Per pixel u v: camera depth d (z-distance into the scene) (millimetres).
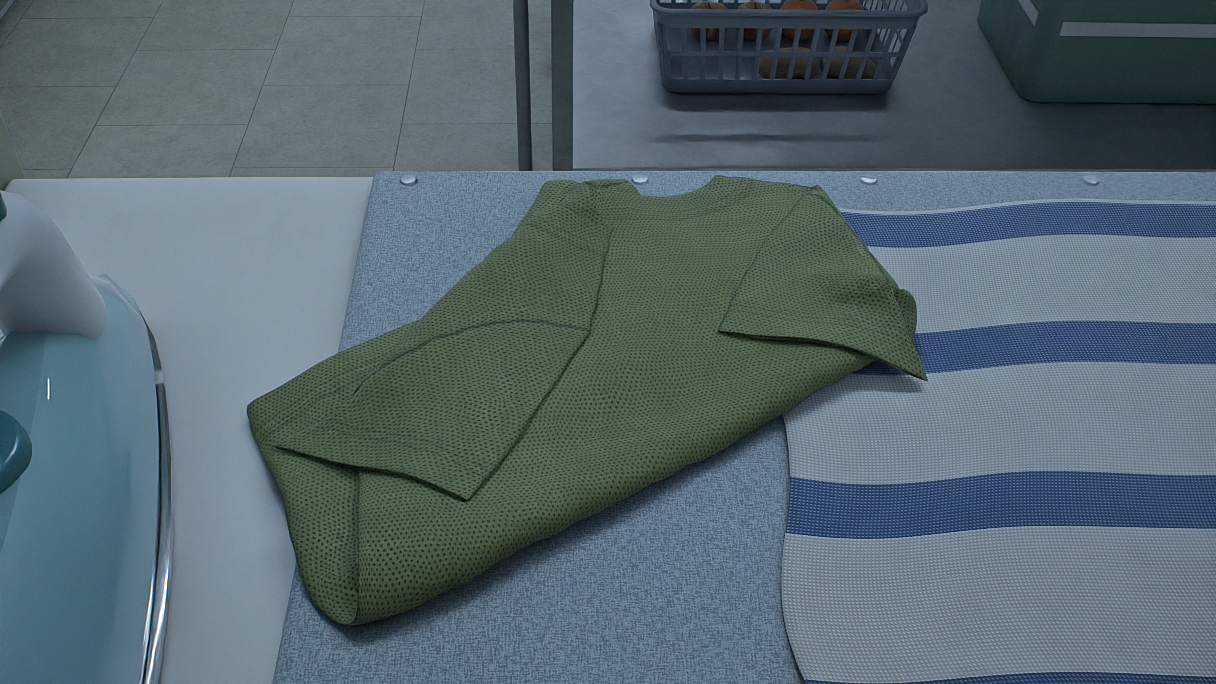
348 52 2545
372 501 433
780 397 479
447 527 422
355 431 468
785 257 553
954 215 591
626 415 479
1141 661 402
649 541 439
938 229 583
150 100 2388
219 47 2554
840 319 512
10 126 2310
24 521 362
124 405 439
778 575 428
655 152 1878
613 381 488
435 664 398
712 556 434
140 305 551
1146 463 470
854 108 1989
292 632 406
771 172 619
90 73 2466
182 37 2586
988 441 476
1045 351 519
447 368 482
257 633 420
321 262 576
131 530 409
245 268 572
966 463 467
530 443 463
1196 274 561
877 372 506
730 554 435
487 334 496
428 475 440
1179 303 545
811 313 520
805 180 614
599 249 549
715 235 573
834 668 397
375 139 2293
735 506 452
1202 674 398
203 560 443
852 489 457
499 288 513
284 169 2212
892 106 1996
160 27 2619
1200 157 1900
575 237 547
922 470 464
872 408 489
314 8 2694
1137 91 2000
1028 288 551
